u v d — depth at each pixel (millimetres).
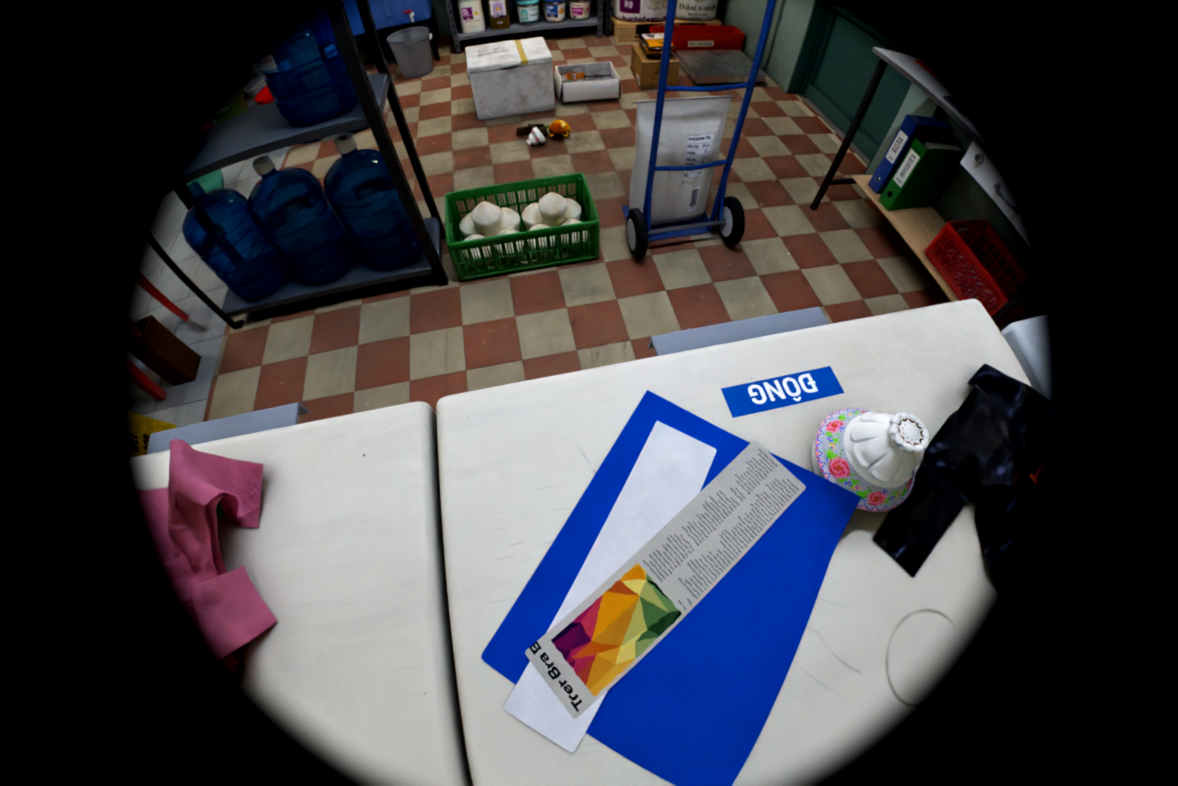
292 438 387
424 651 301
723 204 1589
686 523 347
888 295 1598
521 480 368
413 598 320
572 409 402
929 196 1575
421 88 2475
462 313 1552
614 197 1877
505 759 265
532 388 413
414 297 1594
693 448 380
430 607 318
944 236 1372
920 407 400
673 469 371
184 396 1383
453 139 2144
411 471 372
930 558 327
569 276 1640
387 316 1549
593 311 1554
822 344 438
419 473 372
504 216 1627
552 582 326
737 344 440
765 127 2207
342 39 817
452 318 1541
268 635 299
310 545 338
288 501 357
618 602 318
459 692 290
